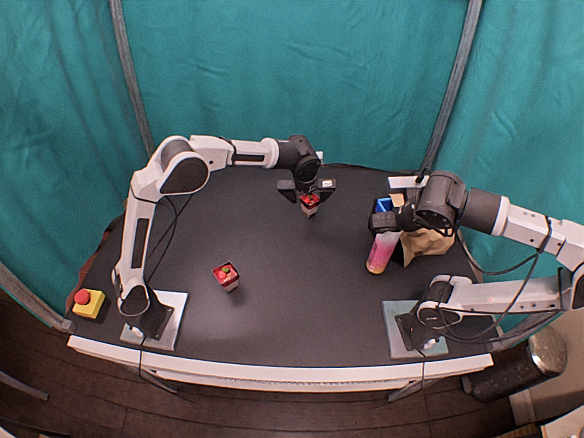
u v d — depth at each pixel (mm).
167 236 738
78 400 989
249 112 876
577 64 278
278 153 450
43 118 430
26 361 1049
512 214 276
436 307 403
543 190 439
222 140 405
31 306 393
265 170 993
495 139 589
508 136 546
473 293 392
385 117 866
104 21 527
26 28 277
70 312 534
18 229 391
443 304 415
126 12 553
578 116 313
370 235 771
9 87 297
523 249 495
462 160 789
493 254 633
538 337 804
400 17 603
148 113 838
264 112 867
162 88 776
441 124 826
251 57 722
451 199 311
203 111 875
